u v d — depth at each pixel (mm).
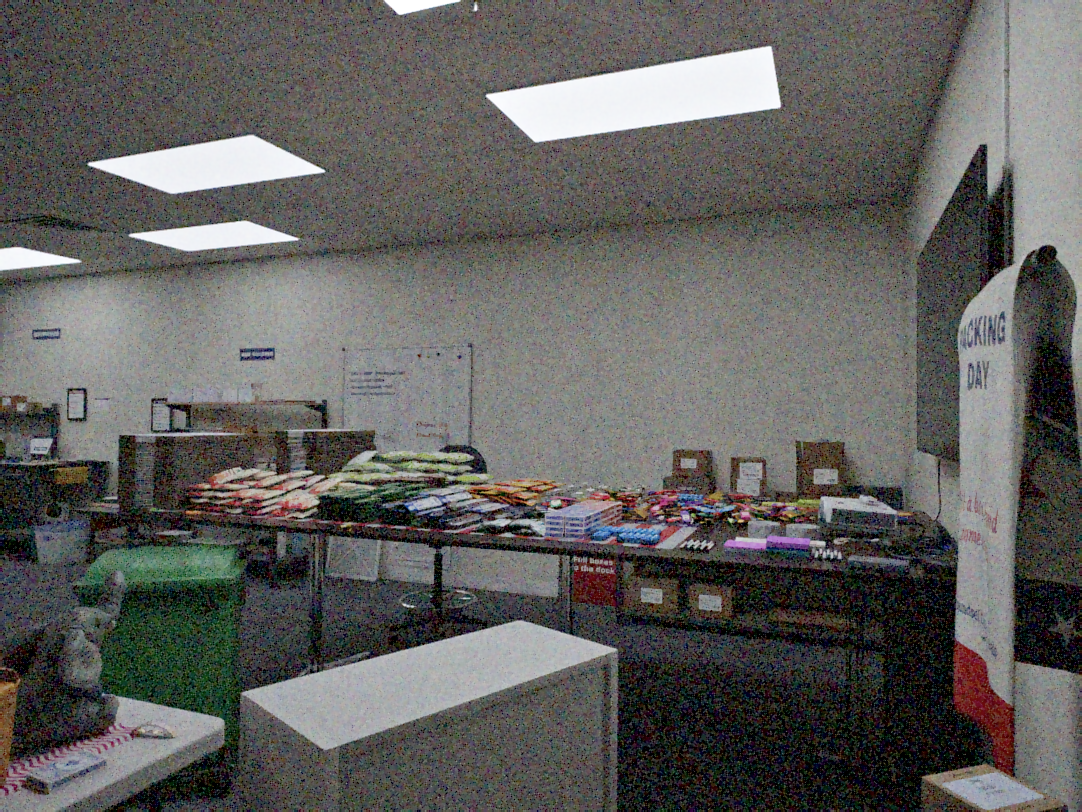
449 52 2747
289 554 5834
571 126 3412
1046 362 1185
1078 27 1356
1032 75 1666
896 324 4520
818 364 4682
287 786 1299
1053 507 1162
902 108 3206
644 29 2573
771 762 2781
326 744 1225
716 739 2976
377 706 1387
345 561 5893
